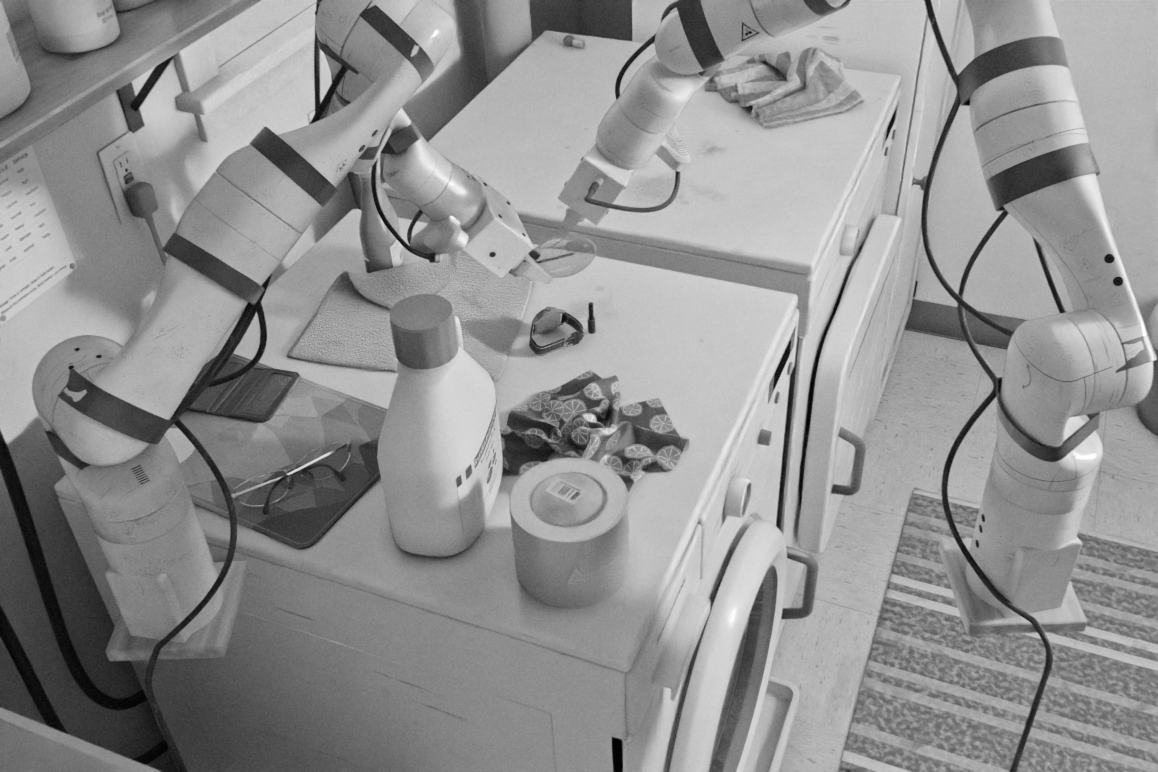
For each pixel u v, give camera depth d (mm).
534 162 1998
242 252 1014
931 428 2878
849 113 2091
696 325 1604
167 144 1698
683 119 2100
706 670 1474
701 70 1261
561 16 2909
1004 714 2233
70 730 1777
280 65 1880
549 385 1514
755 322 1604
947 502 1173
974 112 1060
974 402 2948
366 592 1280
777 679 2266
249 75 1757
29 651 1660
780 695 2278
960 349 3118
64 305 1580
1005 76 1035
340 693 1435
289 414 1484
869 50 2241
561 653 1205
